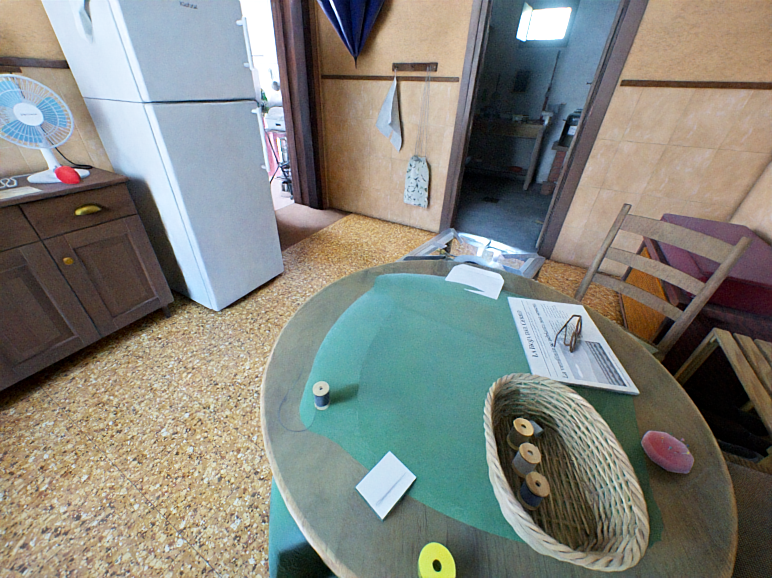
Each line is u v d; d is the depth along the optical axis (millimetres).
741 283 1233
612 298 2179
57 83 1466
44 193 1220
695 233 1014
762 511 670
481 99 4649
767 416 919
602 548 375
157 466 1165
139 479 1126
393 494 448
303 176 3455
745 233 1634
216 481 1126
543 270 2491
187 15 1300
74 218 1332
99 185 1362
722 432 1182
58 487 1097
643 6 1747
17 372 1315
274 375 637
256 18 3895
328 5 2249
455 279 950
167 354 1637
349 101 2904
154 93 1278
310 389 600
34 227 1234
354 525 424
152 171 1507
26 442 1228
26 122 1219
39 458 1178
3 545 959
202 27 1362
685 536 423
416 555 399
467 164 4879
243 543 978
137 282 1629
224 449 1224
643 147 2026
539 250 2738
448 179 2761
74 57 1392
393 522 428
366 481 462
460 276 966
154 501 1068
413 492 458
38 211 1230
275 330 1815
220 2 1396
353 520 429
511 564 394
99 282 1484
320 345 713
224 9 1420
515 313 809
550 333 746
